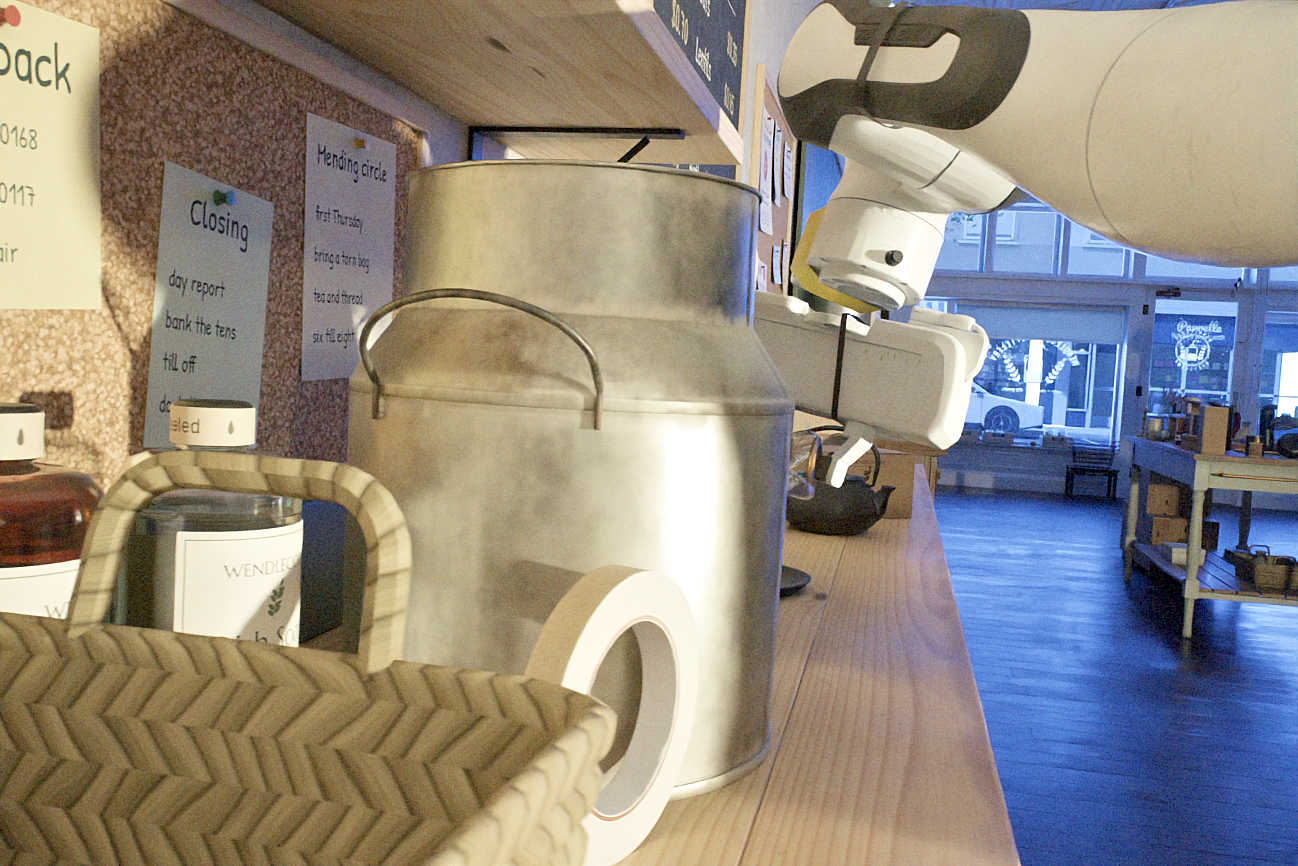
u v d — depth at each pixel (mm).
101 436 555
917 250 793
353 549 552
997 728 3673
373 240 820
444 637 506
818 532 1379
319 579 765
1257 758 3518
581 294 512
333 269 766
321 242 748
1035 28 535
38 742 310
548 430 491
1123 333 11685
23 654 313
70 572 380
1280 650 5026
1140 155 459
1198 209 440
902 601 1003
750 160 2746
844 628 885
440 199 535
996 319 11946
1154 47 466
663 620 468
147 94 571
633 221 514
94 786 305
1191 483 5171
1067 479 11517
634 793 467
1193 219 447
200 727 298
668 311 525
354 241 792
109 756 304
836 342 810
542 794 210
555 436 491
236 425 474
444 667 285
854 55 655
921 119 586
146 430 586
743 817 504
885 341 788
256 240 673
